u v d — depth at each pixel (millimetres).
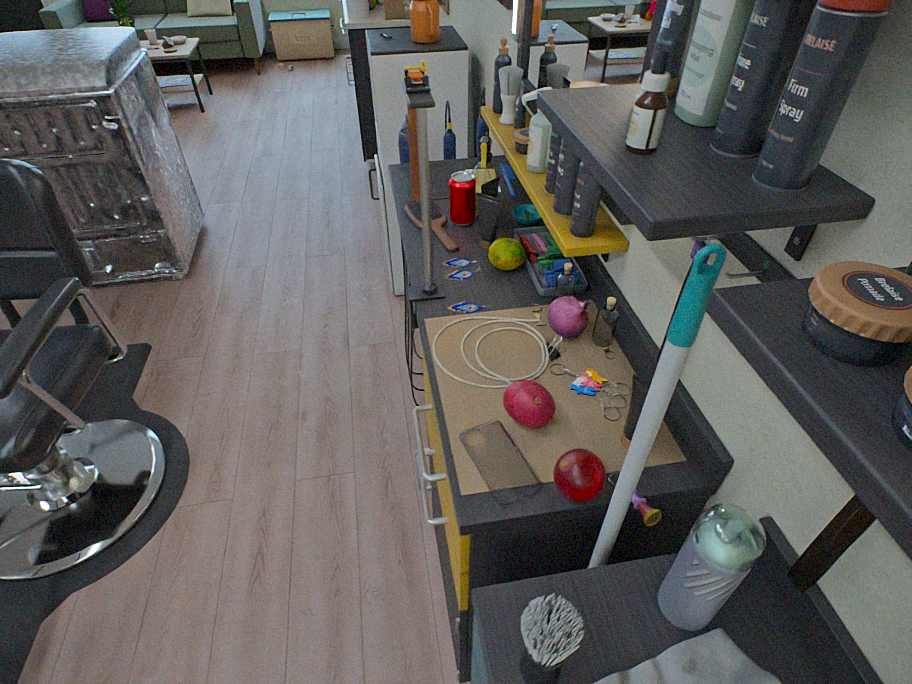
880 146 502
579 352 1029
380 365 2215
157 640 1451
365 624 1475
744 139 564
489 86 1928
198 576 1578
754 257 672
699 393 847
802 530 661
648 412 579
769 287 409
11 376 1149
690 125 647
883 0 414
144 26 4736
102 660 1416
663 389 550
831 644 610
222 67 5302
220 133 4059
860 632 593
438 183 1553
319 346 2304
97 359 1557
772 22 496
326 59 5466
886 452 297
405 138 1634
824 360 351
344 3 3305
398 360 2236
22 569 1560
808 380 338
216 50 4892
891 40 480
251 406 2059
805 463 643
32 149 2162
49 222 1447
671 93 713
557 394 951
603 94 731
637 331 985
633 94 730
